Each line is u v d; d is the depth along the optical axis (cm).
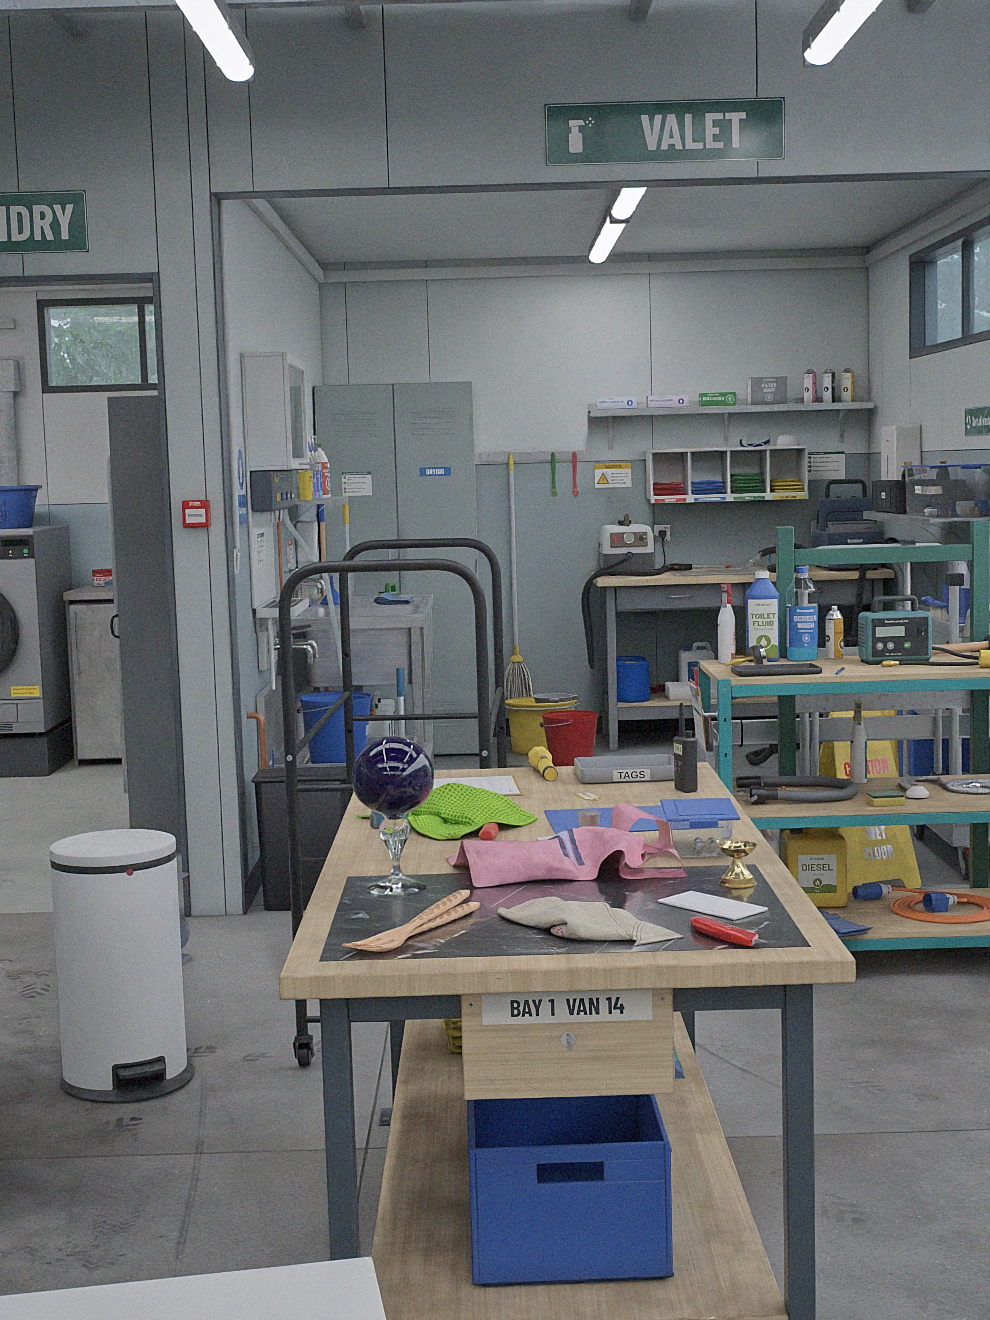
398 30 555.5
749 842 284.0
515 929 259.0
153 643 677.4
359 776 280.1
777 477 941.6
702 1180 297.8
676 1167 303.6
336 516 881.3
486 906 273.0
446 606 886.8
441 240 850.3
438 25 555.4
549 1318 251.3
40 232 561.4
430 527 882.3
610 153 559.8
